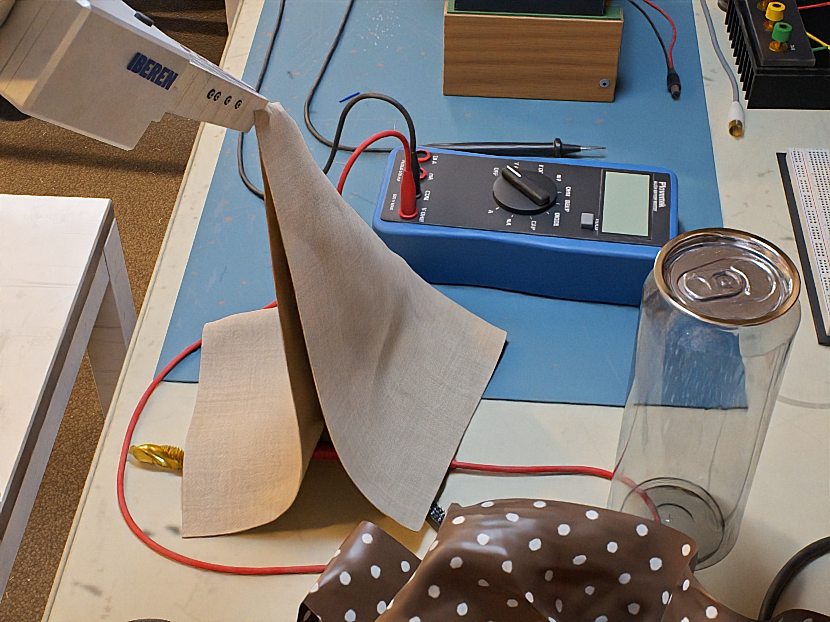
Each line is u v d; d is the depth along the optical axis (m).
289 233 0.562
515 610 0.577
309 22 0.995
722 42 0.978
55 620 0.626
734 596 0.635
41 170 2.153
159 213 2.075
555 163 0.804
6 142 2.206
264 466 0.676
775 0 0.945
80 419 1.770
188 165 0.874
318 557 0.651
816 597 0.635
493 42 0.893
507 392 0.727
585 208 0.773
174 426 0.712
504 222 0.764
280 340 0.744
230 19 1.887
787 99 0.912
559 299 0.779
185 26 2.460
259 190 0.846
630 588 0.584
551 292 0.776
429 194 0.783
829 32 0.926
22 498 0.747
